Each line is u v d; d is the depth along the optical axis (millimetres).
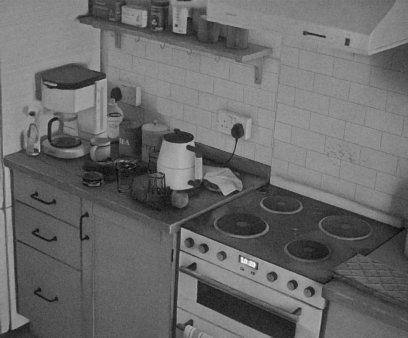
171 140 3212
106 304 3484
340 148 3219
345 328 2708
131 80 3836
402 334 2571
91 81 3540
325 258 2864
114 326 3491
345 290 2661
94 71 3632
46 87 3509
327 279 2739
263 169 3477
